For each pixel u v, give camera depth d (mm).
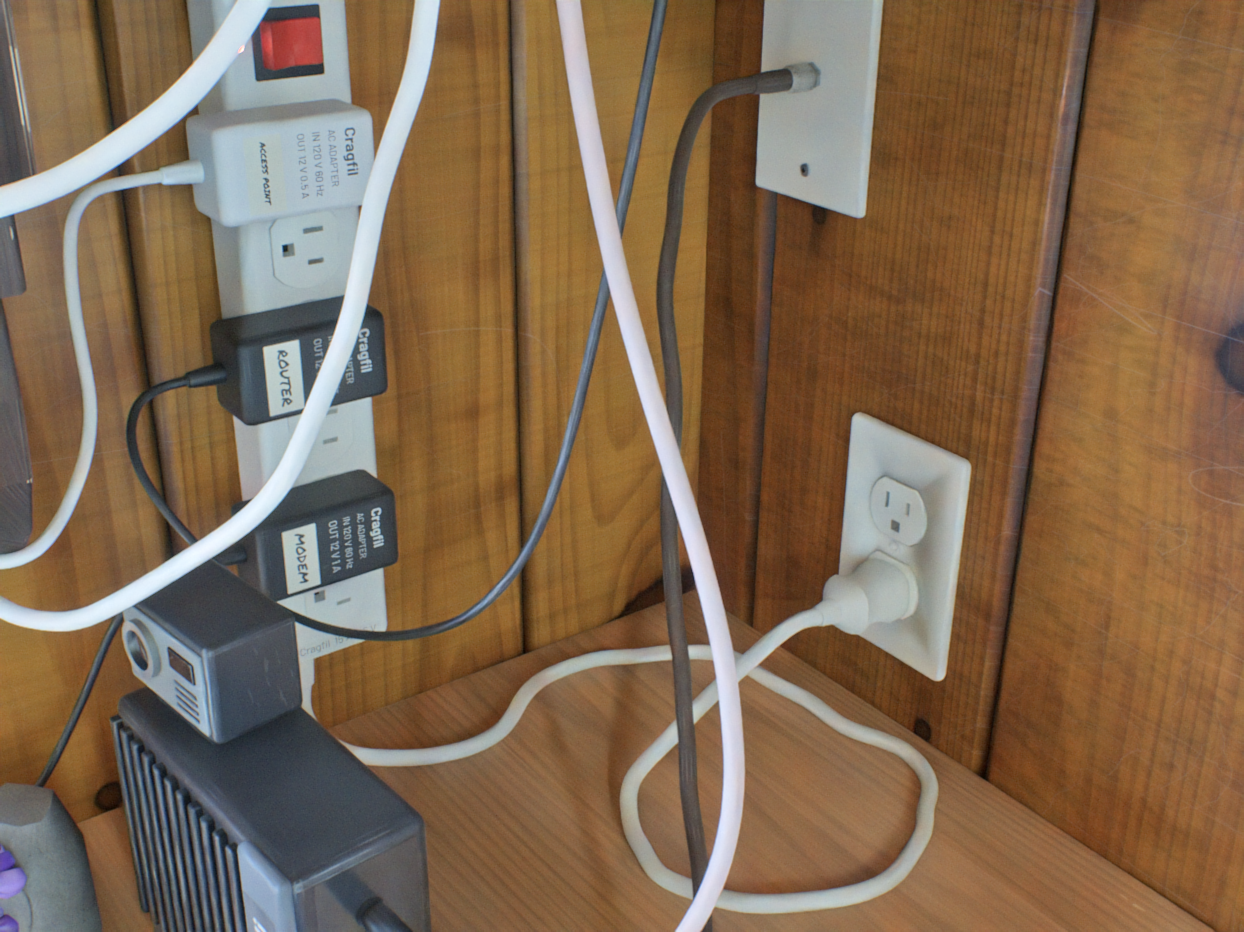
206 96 546
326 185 532
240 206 515
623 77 676
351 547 595
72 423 575
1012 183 578
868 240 650
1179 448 546
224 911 466
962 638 664
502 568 737
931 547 657
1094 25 533
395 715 714
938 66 593
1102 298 557
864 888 596
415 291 648
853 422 678
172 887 505
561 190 677
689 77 699
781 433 733
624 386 743
